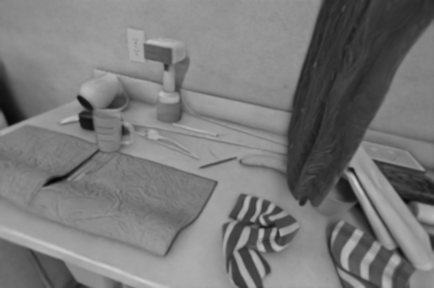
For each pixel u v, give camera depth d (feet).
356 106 0.709
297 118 1.828
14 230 1.275
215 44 2.392
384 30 0.618
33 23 2.868
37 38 2.966
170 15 2.366
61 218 1.303
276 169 2.068
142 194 1.570
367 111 0.694
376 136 2.372
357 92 0.701
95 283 2.849
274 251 1.298
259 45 2.280
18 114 3.855
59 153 1.825
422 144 2.292
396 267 1.190
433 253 1.501
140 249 1.266
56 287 3.197
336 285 1.235
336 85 0.817
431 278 1.349
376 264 1.207
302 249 1.395
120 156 1.893
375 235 1.471
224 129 2.595
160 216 1.358
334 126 0.807
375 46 0.635
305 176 0.943
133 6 2.422
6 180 1.416
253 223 1.450
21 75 3.378
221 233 1.421
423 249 1.311
